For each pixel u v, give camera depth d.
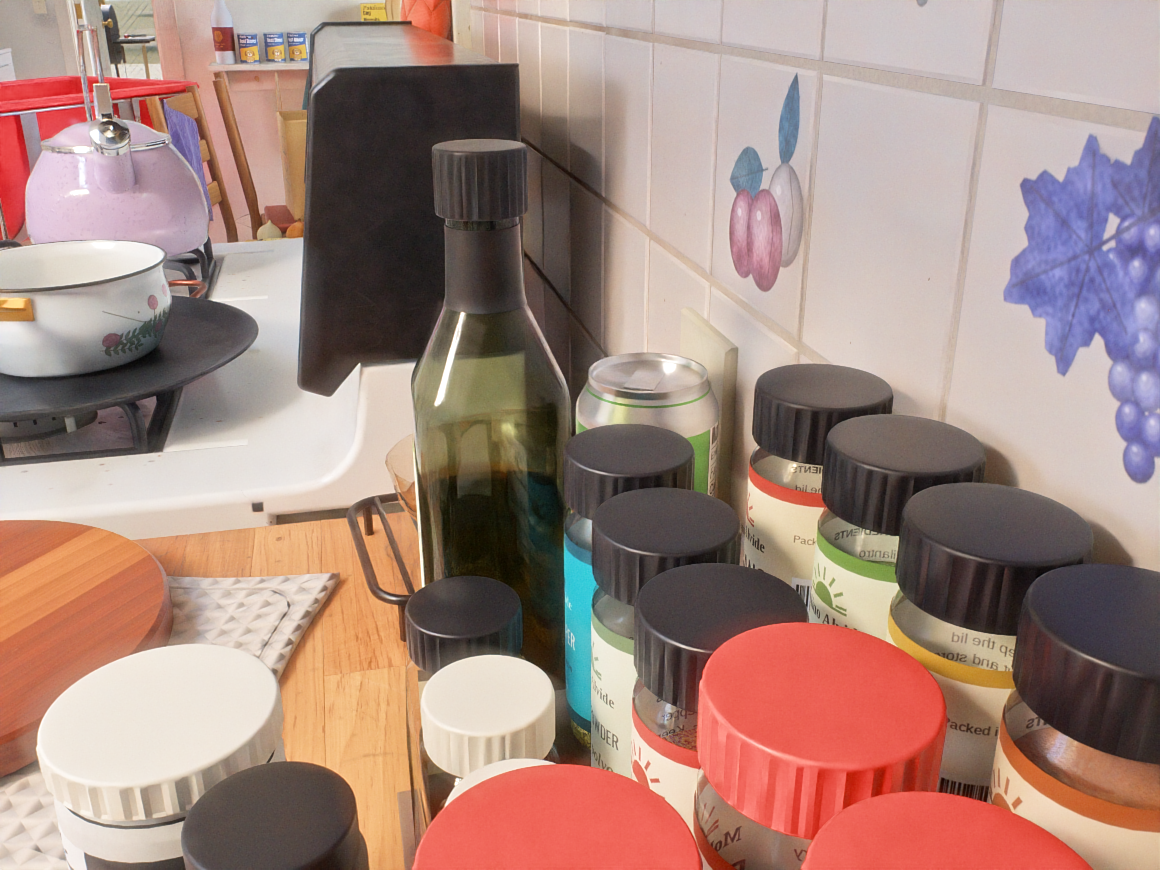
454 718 0.321
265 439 0.776
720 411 0.524
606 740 0.343
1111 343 0.261
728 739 0.219
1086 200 0.265
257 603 0.598
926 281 0.341
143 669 0.322
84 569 0.592
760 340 0.481
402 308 0.669
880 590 0.298
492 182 0.378
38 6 6.531
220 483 0.710
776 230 0.452
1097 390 0.268
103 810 0.281
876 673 0.234
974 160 0.312
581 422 0.492
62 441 0.793
